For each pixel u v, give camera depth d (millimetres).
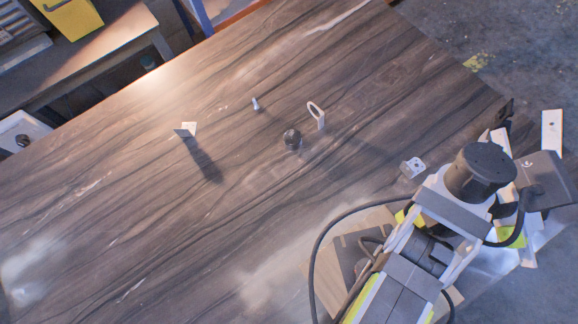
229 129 797
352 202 687
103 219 748
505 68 1592
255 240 683
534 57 1594
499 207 418
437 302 586
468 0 1784
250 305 635
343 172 716
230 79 857
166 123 829
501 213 423
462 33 1705
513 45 1636
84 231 743
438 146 710
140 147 811
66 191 790
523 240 421
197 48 915
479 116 724
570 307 1180
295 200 705
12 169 837
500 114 657
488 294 1230
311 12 911
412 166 698
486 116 722
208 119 817
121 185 776
